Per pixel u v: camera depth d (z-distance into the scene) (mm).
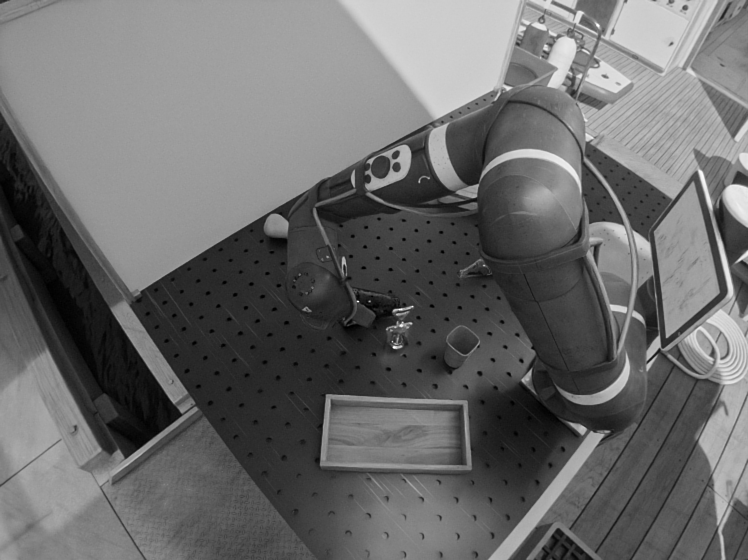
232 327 1055
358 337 1064
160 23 696
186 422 1722
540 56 3199
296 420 941
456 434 936
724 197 515
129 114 771
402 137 1501
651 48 3647
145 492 1585
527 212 375
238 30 818
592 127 3143
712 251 539
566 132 423
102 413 1751
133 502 1558
